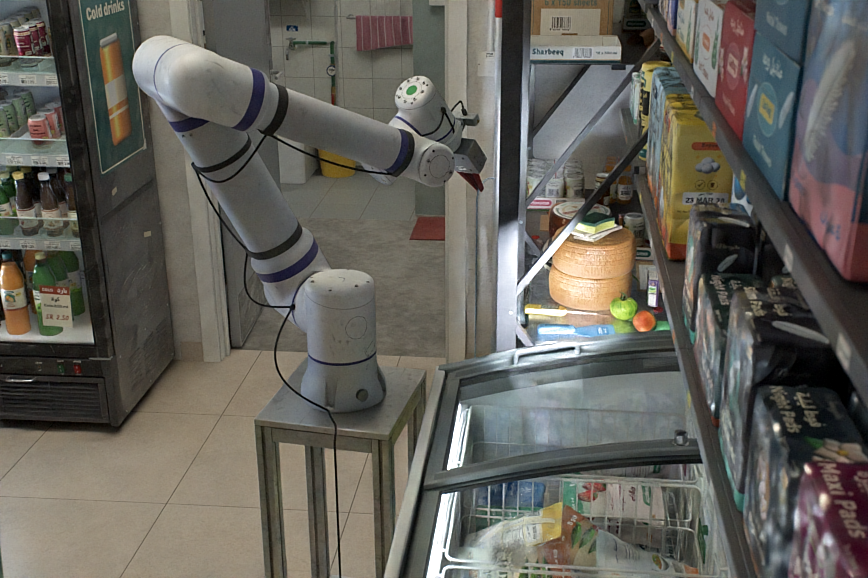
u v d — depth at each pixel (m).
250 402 4.138
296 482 3.598
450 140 2.629
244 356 4.528
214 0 4.107
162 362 4.297
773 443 0.945
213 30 4.116
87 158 3.557
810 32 0.858
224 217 4.386
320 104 2.253
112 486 3.587
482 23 3.878
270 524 2.492
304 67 7.223
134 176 3.950
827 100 0.792
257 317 4.880
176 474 3.652
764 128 1.024
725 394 1.189
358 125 2.300
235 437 3.885
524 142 3.056
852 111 0.734
